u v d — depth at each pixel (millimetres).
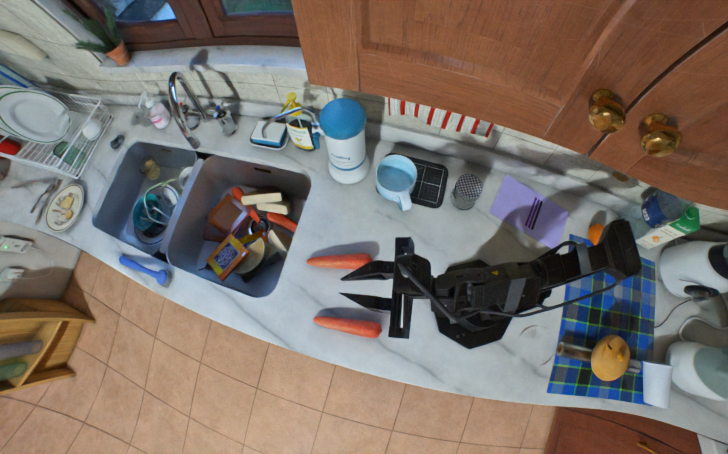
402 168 899
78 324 1564
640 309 760
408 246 503
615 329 745
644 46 163
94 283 1703
